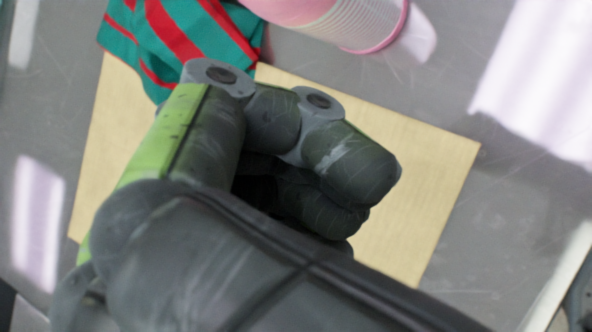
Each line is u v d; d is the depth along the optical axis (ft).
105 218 0.172
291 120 0.286
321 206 0.371
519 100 1.148
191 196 0.169
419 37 1.243
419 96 1.258
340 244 0.402
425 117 1.256
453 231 1.253
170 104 0.239
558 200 1.131
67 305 0.206
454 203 1.239
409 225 1.293
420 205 1.273
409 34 1.254
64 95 1.923
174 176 0.190
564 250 1.136
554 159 1.126
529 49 1.127
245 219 0.167
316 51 1.384
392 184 0.285
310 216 0.378
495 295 1.220
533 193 1.154
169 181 0.186
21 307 2.216
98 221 0.173
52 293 2.095
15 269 2.208
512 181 1.173
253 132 0.281
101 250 0.169
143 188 0.178
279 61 1.445
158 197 0.177
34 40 1.975
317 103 0.297
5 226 2.210
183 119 0.224
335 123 0.292
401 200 1.296
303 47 1.402
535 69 1.125
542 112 1.128
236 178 0.382
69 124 1.927
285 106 0.285
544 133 1.130
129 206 0.170
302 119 0.291
